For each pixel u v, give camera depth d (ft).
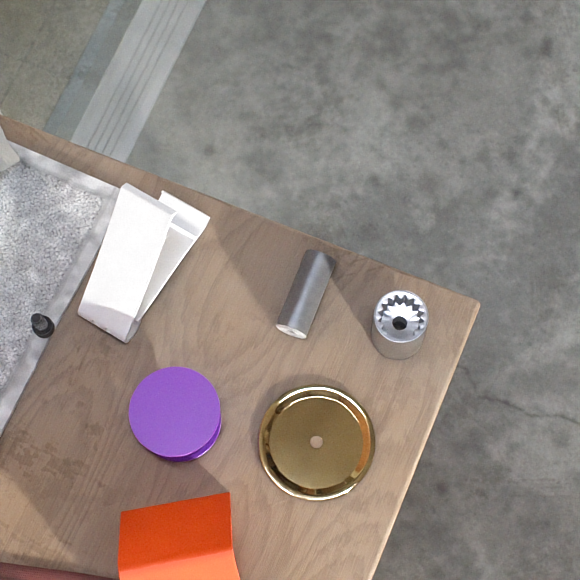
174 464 2.472
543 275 5.713
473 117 5.949
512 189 5.838
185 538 2.310
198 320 2.556
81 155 2.669
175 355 2.536
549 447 5.485
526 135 5.914
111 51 6.107
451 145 5.911
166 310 2.564
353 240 5.788
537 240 5.762
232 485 2.457
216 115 5.991
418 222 5.805
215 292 2.572
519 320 5.655
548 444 5.489
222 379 2.519
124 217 2.411
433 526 5.401
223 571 2.272
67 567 2.420
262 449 2.467
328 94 6.006
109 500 2.455
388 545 5.384
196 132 5.969
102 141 5.959
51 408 2.512
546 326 5.643
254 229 2.609
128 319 2.492
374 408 2.493
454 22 6.097
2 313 2.560
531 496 5.426
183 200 2.633
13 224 2.616
